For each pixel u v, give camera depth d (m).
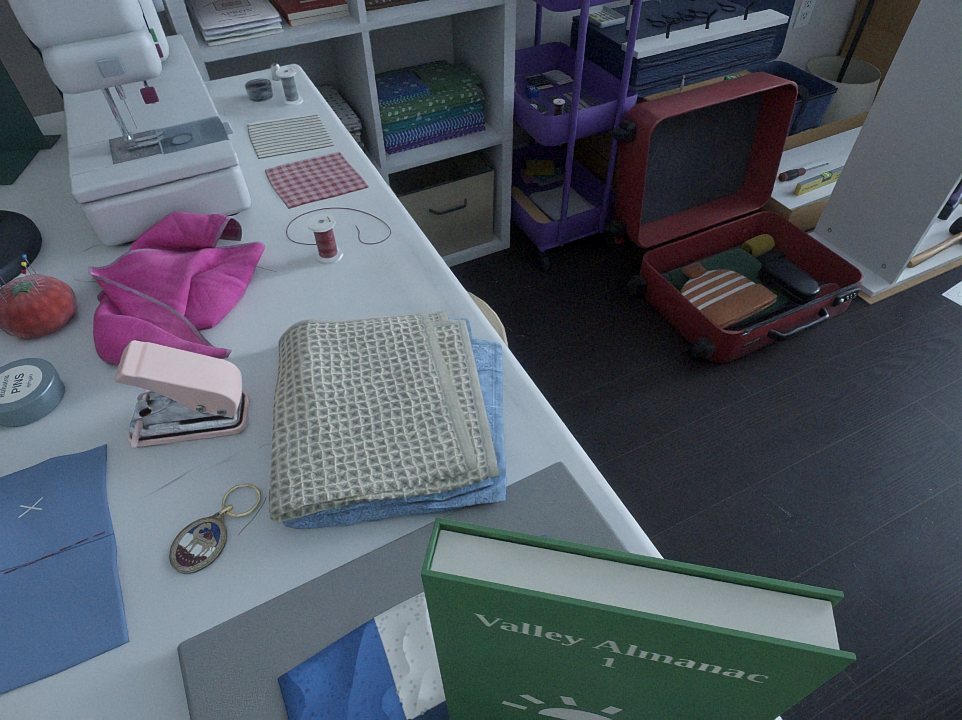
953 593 1.160
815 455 1.371
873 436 1.403
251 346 0.600
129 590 0.439
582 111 1.517
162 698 0.391
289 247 0.706
